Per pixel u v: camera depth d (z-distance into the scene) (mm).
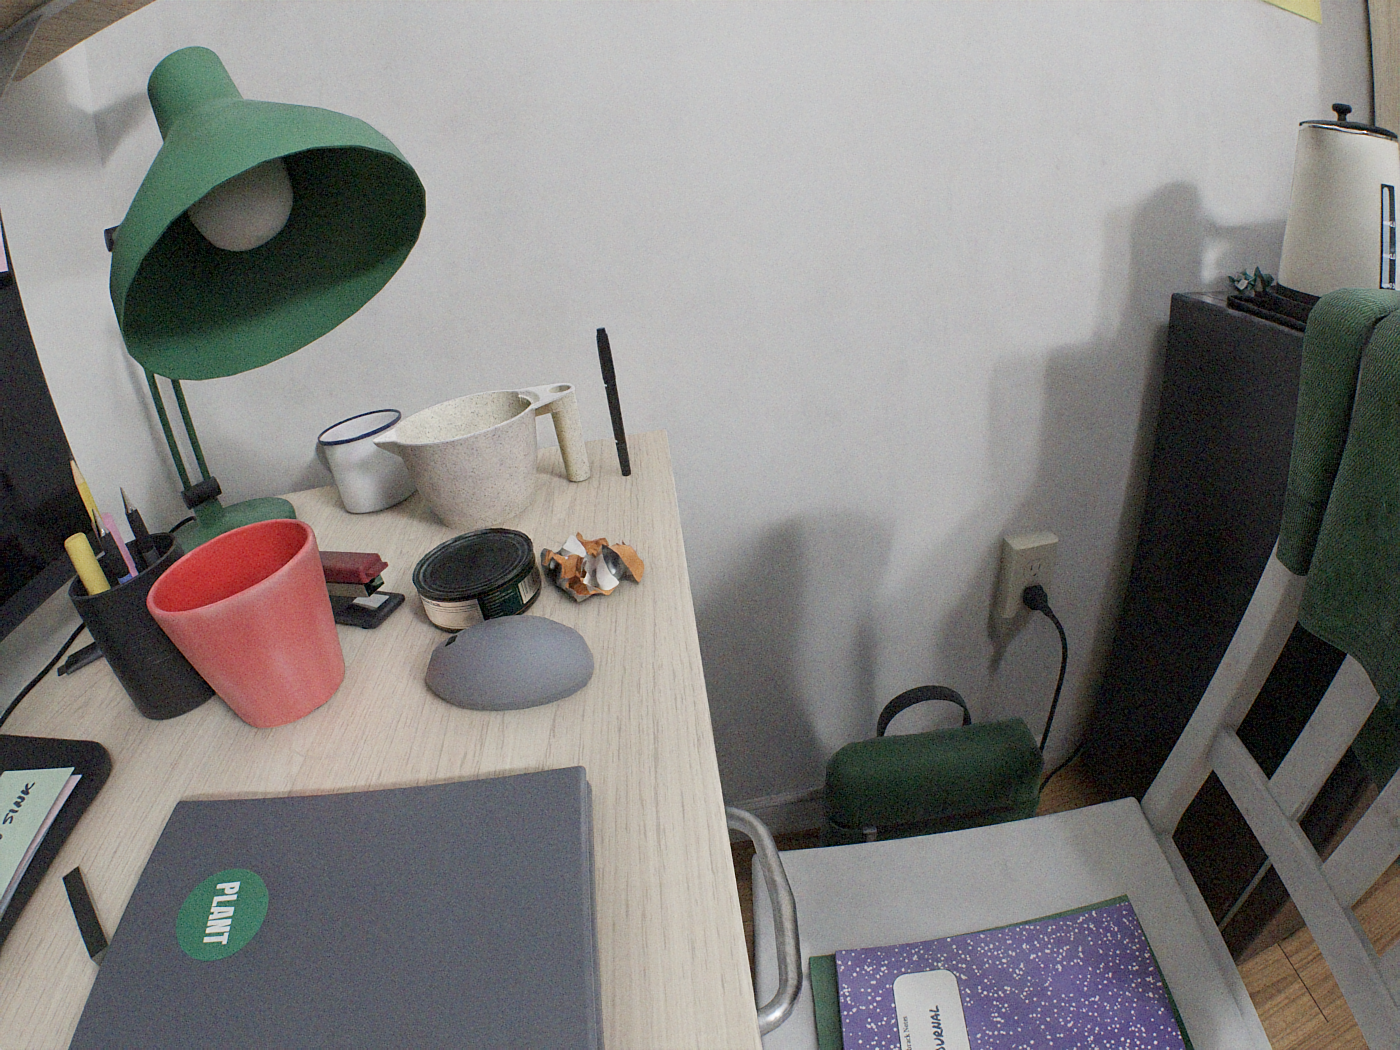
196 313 283
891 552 835
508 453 529
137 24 473
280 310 322
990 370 739
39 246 452
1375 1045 190
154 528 624
